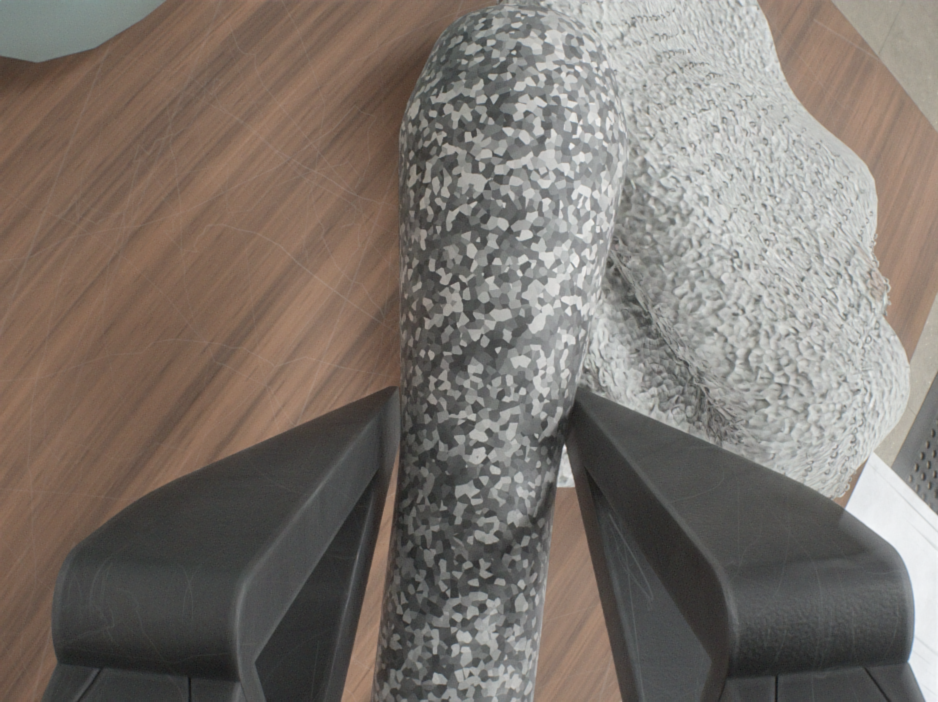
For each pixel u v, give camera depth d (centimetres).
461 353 12.2
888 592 6.9
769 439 17.5
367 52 21.4
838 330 18.7
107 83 18.7
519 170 11.9
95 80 18.6
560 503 22.3
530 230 12.0
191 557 7.5
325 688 10.2
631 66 18.8
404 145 13.1
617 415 12.3
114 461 18.0
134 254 18.7
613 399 18.3
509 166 11.9
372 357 20.7
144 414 18.4
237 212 19.7
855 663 6.9
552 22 12.4
